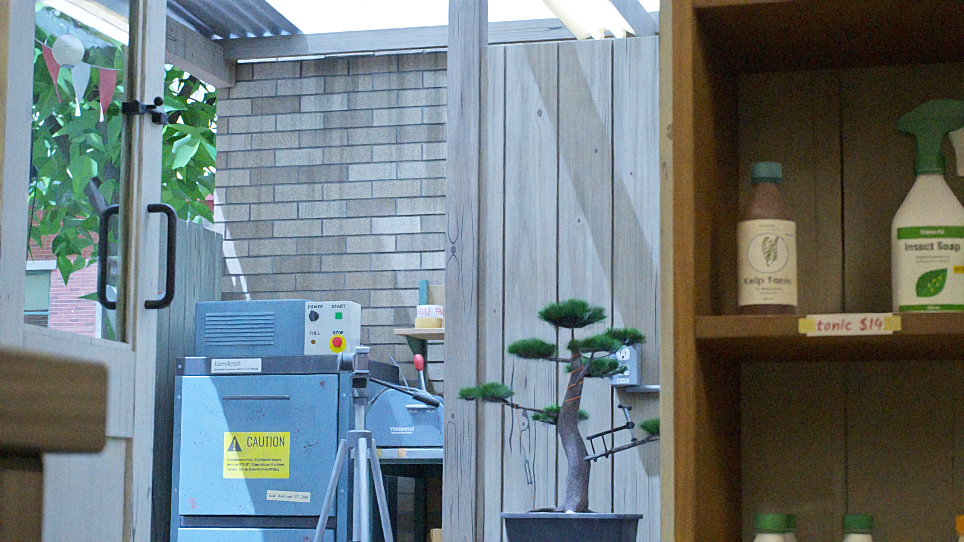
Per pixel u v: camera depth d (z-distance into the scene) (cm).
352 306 719.8
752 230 198.4
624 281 496.3
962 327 187.1
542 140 507.2
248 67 817.3
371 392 736.2
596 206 500.8
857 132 223.5
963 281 205.2
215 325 737.9
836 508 218.8
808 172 224.5
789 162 225.2
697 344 195.6
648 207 497.0
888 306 220.0
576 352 442.1
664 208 248.0
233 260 808.0
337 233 796.8
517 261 504.9
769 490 221.1
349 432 511.7
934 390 217.5
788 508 220.3
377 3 762.8
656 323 492.6
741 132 227.2
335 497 707.8
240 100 816.4
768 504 220.9
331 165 802.1
